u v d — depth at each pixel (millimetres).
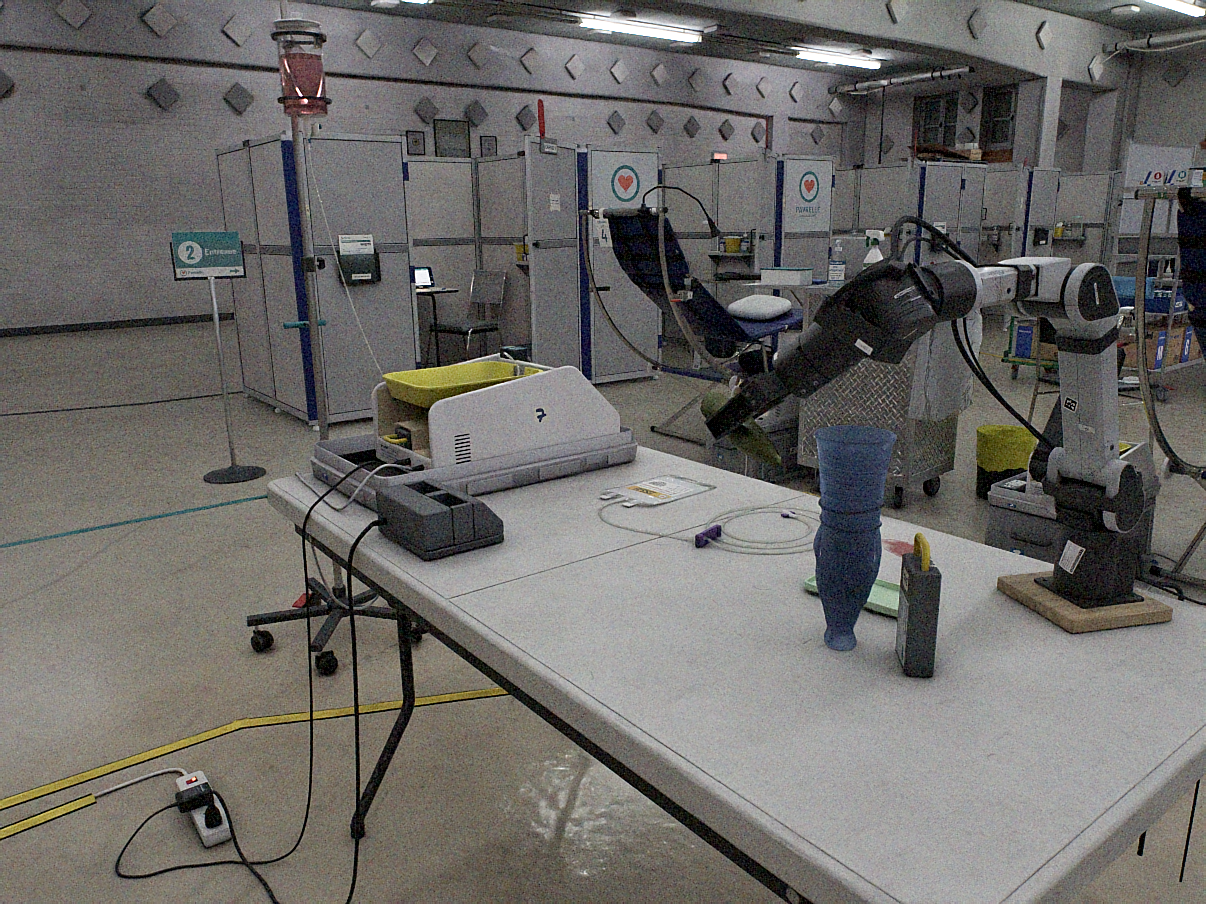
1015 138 13984
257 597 3035
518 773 2038
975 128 17480
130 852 1798
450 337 7613
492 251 7473
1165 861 1724
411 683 1835
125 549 3513
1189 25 14318
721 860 1749
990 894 647
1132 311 2636
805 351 882
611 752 894
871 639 1044
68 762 2106
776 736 851
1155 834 1800
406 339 5770
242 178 5857
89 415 6088
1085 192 11475
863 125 19396
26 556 3454
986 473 3919
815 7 10197
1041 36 13008
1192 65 14429
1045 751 819
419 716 2282
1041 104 13570
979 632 1057
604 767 2055
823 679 955
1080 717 874
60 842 1830
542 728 2219
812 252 7994
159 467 4721
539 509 1540
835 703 907
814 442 4020
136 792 1990
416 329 5793
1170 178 5731
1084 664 977
